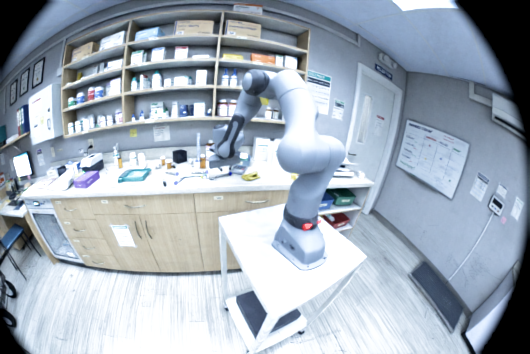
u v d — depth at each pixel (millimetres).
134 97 1072
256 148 1444
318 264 508
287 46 987
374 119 1790
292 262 518
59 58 515
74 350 353
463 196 929
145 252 1121
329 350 806
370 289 1273
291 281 459
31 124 532
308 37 961
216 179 1082
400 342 671
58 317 490
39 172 935
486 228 536
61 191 721
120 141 1214
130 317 871
